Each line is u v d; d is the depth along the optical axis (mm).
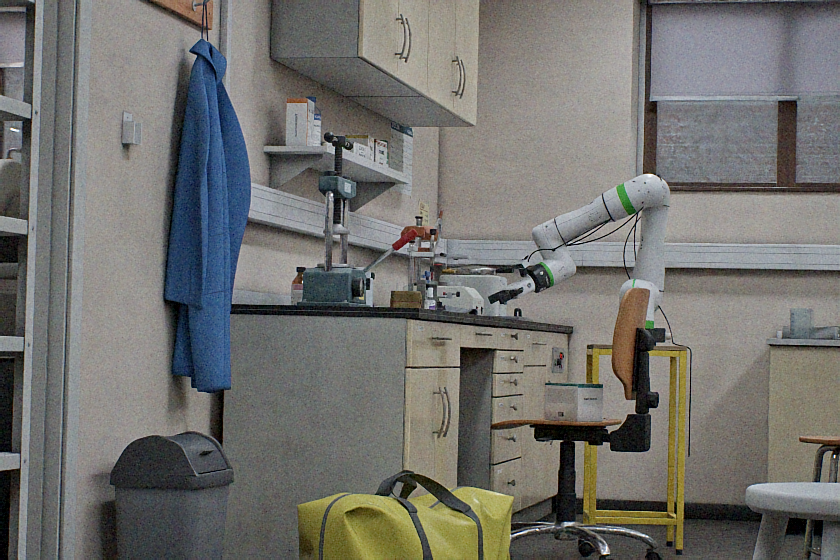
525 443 8018
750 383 8979
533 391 8194
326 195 6140
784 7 9249
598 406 6862
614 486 9093
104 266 5224
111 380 5287
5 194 5645
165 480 5108
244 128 6388
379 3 6786
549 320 9190
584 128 9192
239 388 6056
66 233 4971
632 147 9237
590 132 9185
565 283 9181
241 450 6047
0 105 3618
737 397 8989
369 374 5970
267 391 6037
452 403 6559
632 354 6817
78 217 5008
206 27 5831
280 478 6016
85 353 5105
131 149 5403
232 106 5864
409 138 8715
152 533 5128
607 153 9164
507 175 9261
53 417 4958
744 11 9288
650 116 9420
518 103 9264
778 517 2714
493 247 9200
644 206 7533
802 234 8957
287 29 6635
